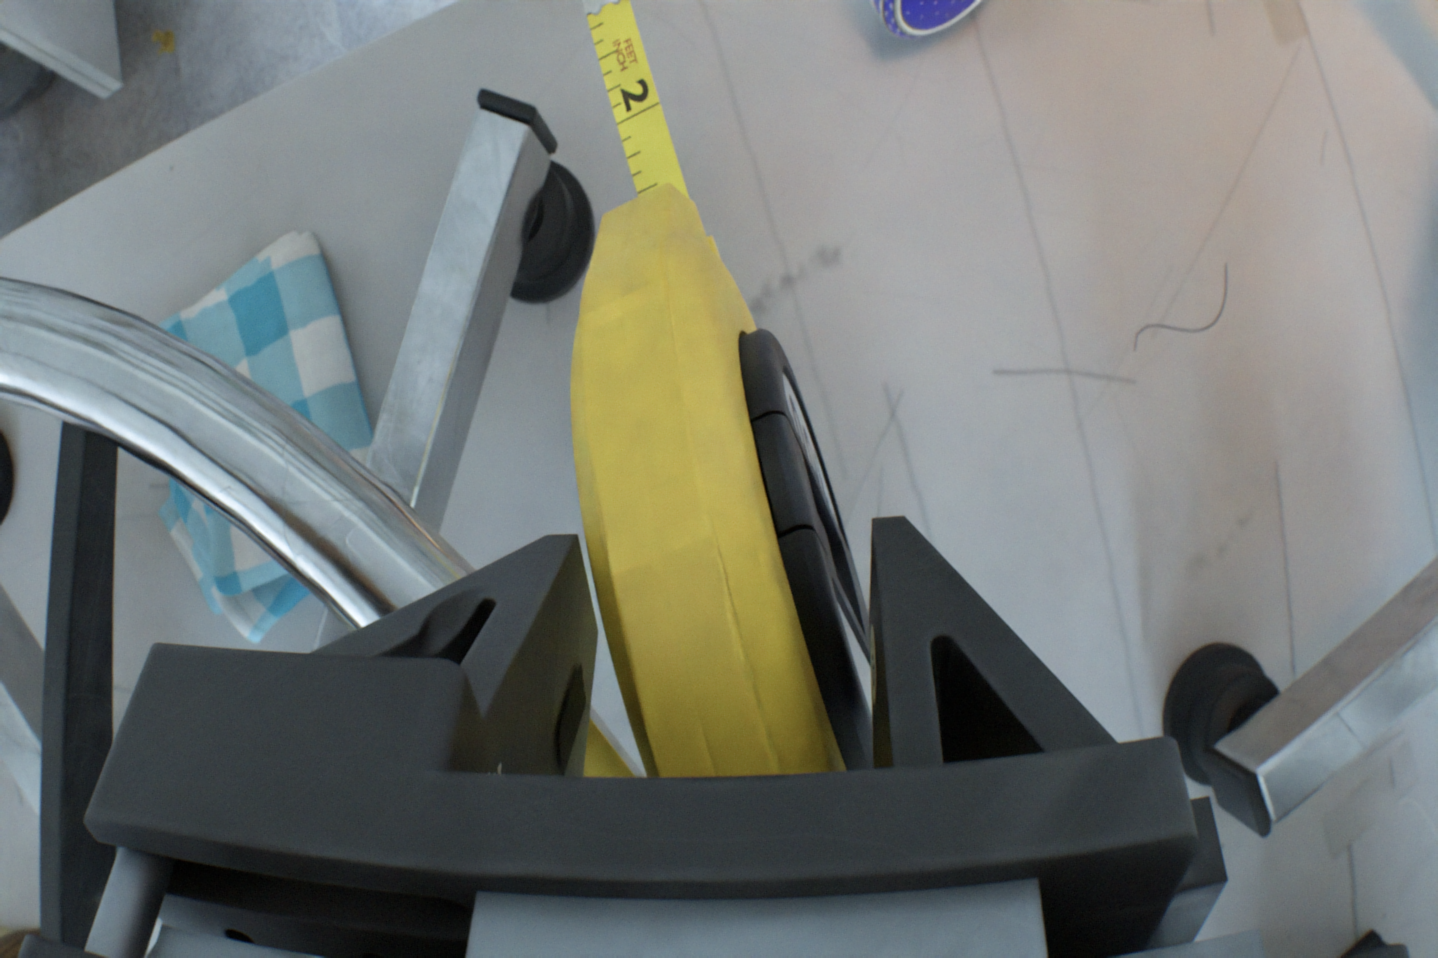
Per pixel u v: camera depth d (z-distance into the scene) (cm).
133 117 162.6
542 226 41.4
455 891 6.8
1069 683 40.3
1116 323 41.5
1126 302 41.5
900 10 40.0
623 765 17.1
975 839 6.1
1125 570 40.4
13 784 47.4
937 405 42.4
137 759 7.6
